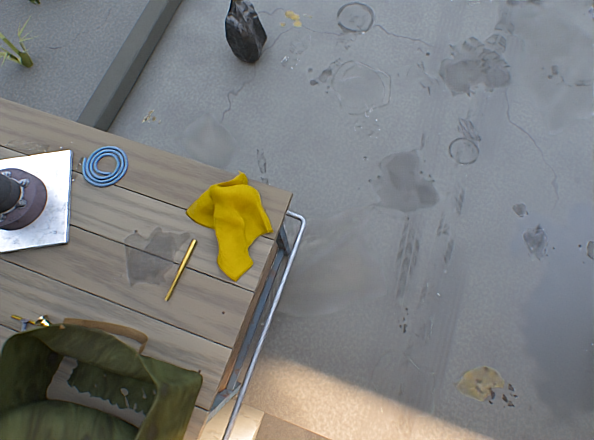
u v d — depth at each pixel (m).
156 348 0.884
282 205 0.983
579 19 2.116
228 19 1.846
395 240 1.757
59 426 0.724
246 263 0.933
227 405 1.458
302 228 1.017
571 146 1.878
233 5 1.803
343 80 2.036
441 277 1.699
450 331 1.628
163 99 2.032
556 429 1.503
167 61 2.108
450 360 1.592
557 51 2.054
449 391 1.556
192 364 0.871
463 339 1.616
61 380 0.869
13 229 0.959
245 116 1.985
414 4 2.182
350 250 1.749
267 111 1.990
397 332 1.633
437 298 1.671
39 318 0.884
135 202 0.998
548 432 1.501
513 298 1.662
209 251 0.951
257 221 0.962
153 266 0.944
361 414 1.540
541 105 1.954
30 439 0.692
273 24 2.166
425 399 1.550
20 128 1.078
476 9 2.158
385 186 1.841
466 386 1.560
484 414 1.527
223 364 0.869
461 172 1.852
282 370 1.600
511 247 1.731
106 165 1.034
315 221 1.797
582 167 1.842
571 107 1.945
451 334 1.624
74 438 0.715
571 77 2.001
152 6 2.092
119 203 0.998
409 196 1.822
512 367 1.577
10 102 1.106
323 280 1.710
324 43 2.115
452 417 1.527
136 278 0.936
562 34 2.088
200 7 2.221
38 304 0.923
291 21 2.169
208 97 2.027
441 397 1.550
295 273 1.724
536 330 1.619
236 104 2.009
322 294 1.691
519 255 1.719
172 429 0.726
